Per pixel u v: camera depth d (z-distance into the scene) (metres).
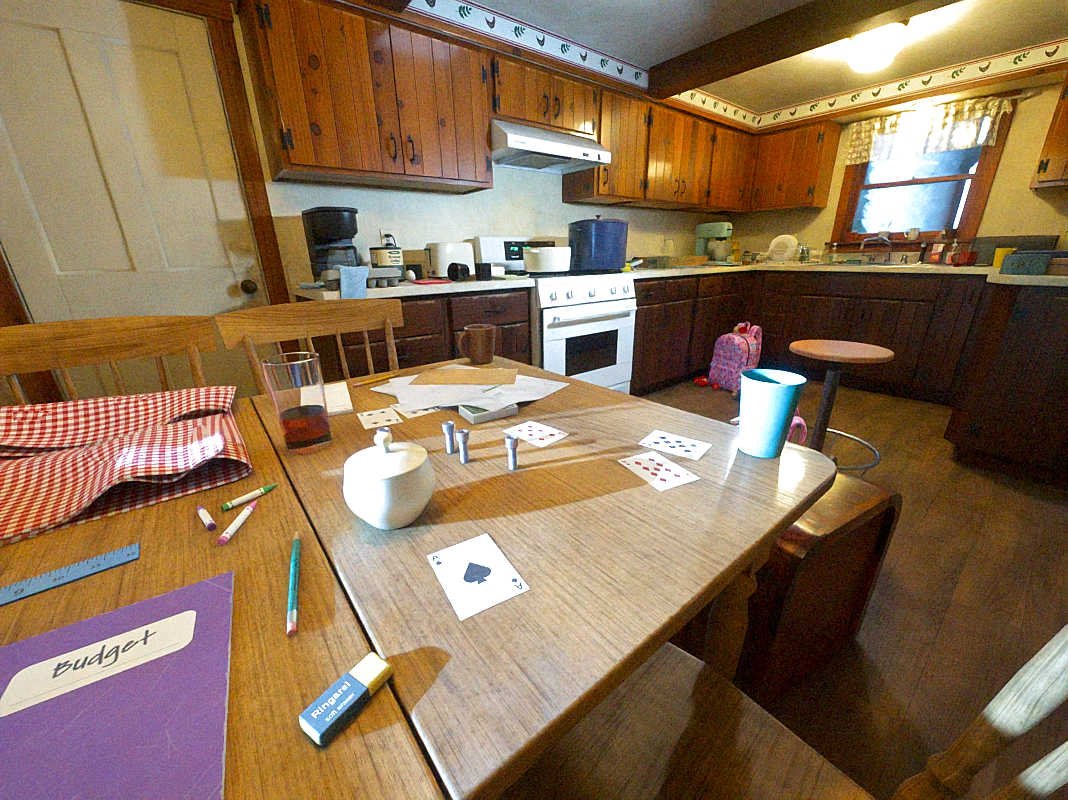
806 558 0.792
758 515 0.449
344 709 0.253
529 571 0.377
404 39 1.759
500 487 0.515
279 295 1.983
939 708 0.971
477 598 0.348
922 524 1.630
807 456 0.575
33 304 1.521
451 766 0.232
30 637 0.317
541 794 0.468
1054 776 0.280
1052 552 1.459
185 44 1.587
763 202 3.633
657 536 0.420
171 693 0.270
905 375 2.931
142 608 0.338
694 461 0.569
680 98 2.863
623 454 0.593
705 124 3.120
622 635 0.311
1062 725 0.925
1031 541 1.517
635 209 3.351
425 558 0.396
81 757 0.234
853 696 1.005
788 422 0.551
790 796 0.460
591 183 2.649
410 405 0.803
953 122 2.805
